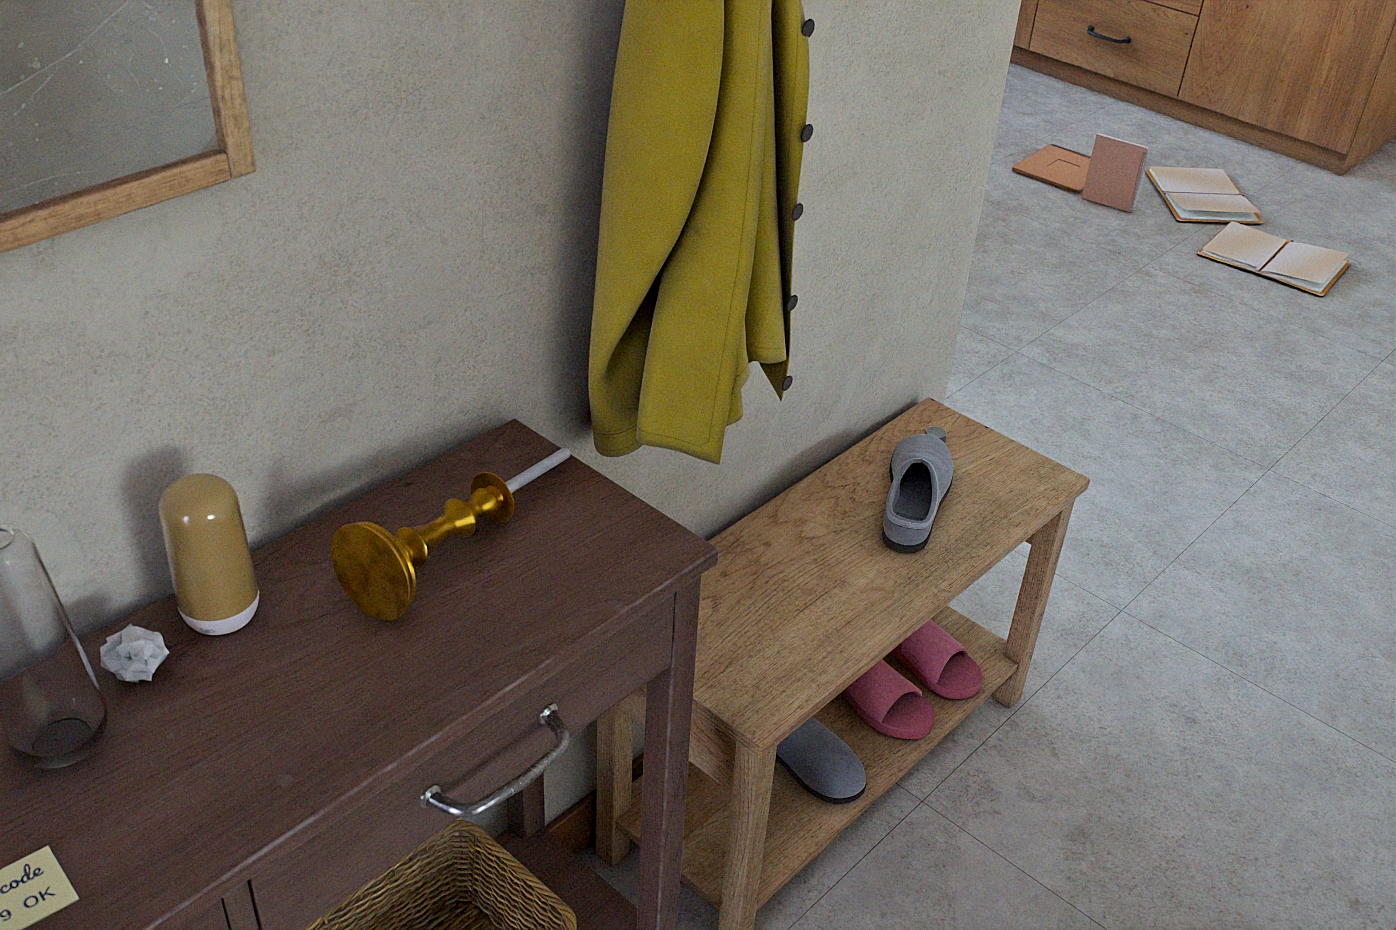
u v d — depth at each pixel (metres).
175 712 1.072
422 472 1.331
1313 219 3.725
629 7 1.222
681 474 1.725
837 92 1.606
